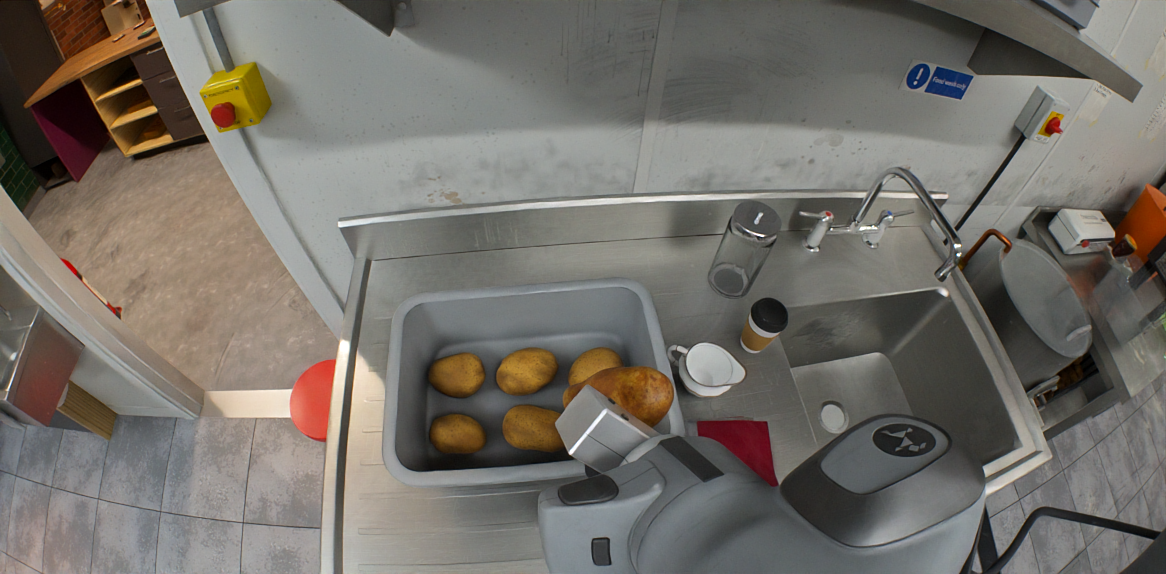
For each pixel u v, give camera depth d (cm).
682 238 95.1
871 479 16.8
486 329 75.7
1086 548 117.1
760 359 78.7
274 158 66.1
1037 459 64.2
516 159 76.2
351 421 68.1
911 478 15.7
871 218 98.6
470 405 71.2
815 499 17.6
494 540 59.3
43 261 73.1
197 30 44.4
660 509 21.4
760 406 73.6
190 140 254.5
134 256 193.5
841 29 60.9
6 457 107.4
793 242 96.5
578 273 88.3
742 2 57.1
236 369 161.7
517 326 76.2
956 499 15.0
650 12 57.6
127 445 133.0
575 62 63.0
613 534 22.4
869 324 99.8
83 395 120.4
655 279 88.3
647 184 85.1
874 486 16.3
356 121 64.4
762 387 75.5
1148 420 153.2
